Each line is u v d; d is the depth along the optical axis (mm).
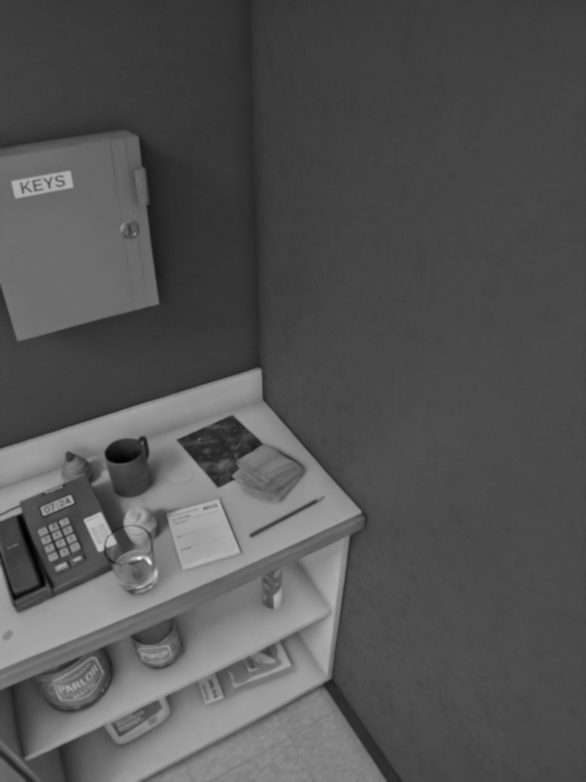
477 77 517
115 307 928
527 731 750
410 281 717
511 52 473
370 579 1091
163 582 897
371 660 1212
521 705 748
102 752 1307
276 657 1531
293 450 1179
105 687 1088
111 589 881
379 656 1164
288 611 1281
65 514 953
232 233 1071
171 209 979
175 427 1233
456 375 690
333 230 844
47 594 848
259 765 1392
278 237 1015
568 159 460
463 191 586
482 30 492
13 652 775
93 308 907
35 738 1007
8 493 1058
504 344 601
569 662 636
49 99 776
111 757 1297
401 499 897
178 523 1000
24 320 852
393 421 852
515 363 595
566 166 464
